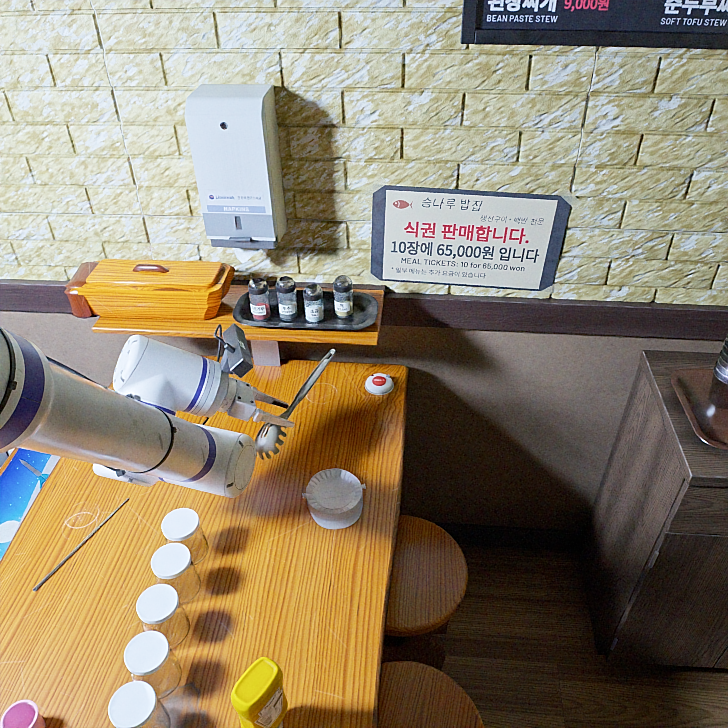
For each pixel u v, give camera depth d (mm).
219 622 1026
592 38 1072
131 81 1208
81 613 1040
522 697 1627
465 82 1156
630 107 1155
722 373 1247
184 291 1279
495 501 1870
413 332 1516
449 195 1291
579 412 1625
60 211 1400
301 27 1123
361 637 1004
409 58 1140
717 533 1264
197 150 1163
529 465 1762
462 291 1433
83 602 1056
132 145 1289
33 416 551
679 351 1446
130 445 728
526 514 1894
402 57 1144
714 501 1207
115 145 1292
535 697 1626
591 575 1781
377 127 1228
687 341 1460
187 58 1173
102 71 1201
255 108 1115
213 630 1016
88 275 1323
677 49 1088
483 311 1438
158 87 1218
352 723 903
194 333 1310
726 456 1195
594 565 1757
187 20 1132
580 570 1914
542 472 1775
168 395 1031
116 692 855
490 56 1126
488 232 1334
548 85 1145
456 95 1173
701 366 1403
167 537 1060
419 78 1159
